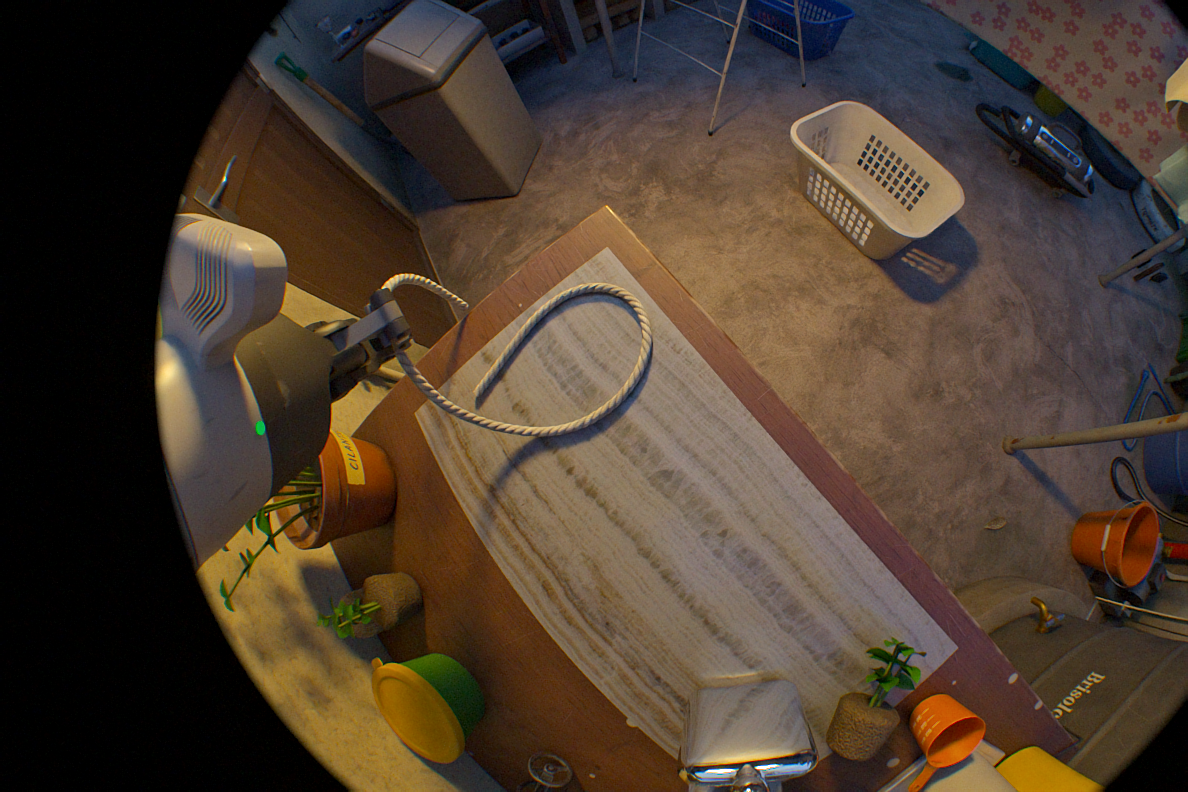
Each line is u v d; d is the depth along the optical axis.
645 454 0.305
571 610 0.270
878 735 0.192
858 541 0.286
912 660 0.255
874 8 1.778
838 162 1.349
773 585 0.278
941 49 1.663
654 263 0.351
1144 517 0.771
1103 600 0.642
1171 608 0.616
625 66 1.543
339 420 0.414
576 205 1.307
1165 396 1.096
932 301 1.206
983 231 1.289
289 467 0.078
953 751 0.192
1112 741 0.182
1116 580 0.829
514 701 0.242
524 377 0.322
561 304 0.339
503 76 1.003
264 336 0.072
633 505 0.295
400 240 1.085
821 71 1.527
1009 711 0.229
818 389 1.130
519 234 1.279
